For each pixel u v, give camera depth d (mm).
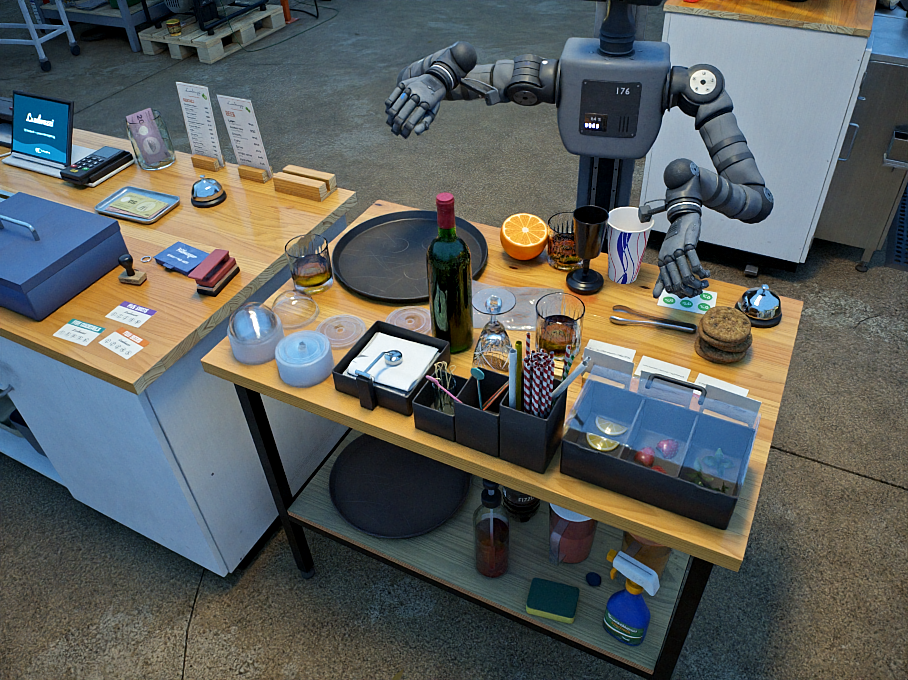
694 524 1004
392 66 4450
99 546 1899
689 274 1205
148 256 1567
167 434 1412
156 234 1640
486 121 3789
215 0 4750
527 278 1455
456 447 1128
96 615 1747
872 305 2530
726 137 1455
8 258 1418
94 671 1639
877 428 2101
